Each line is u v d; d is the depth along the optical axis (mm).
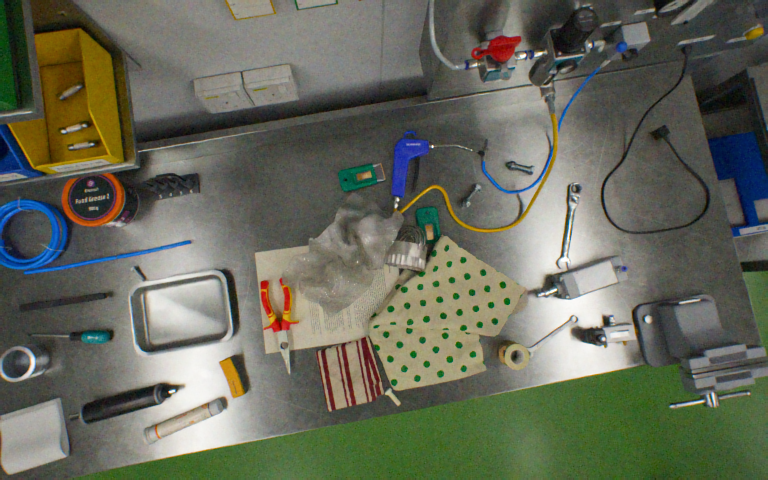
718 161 1357
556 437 1803
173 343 954
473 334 970
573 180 1014
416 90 1056
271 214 992
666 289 992
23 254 972
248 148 1005
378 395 953
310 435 1785
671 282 993
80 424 936
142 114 926
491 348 970
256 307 970
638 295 989
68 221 982
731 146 1363
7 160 667
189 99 899
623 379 1833
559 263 987
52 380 945
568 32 605
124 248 978
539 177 1007
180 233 984
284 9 677
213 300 968
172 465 1762
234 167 1002
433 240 983
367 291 978
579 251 997
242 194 996
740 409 1830
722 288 994
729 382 849
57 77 682
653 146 1027
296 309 970
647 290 990
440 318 953
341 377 953
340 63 867
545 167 1011
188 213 989
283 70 827
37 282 966
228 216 990
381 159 1011
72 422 937
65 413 938
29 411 930
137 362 952
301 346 962
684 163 1012
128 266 974
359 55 850
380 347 947
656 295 990
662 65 959
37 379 945
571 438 1804
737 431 1820
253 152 1006
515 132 1024
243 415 945
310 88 948
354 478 1771
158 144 912
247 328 964
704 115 1395
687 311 916
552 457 1794
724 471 1803
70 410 939
